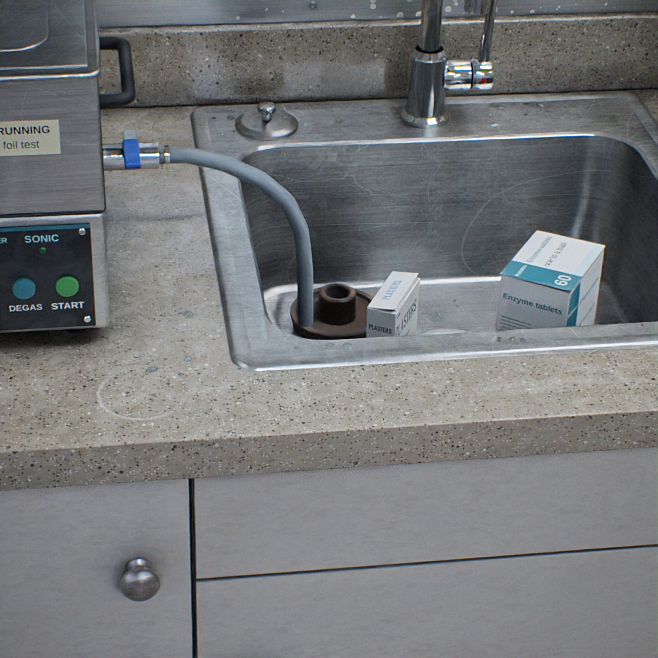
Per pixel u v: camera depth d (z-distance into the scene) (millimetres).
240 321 1452
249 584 1459
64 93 1291
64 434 1314
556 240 1677
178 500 1396
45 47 1313
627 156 1779
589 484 1452
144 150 1544
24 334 1432
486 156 1784
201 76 1800
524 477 1437
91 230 1361
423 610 1507
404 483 1421
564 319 1612
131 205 1628
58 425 1323
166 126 1775
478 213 1817
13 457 1297
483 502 1446
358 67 1821
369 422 1339
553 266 1633
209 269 1531
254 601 1471
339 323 1747
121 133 1759
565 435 1366
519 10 1826
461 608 1513
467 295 1826
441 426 1342
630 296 1782
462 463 1418
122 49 1465
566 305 1603
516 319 1639
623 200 1798
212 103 1820
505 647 1549
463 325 1775
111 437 1312
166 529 1411
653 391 1387
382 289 1641
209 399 1359
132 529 1406
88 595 1440
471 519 1455
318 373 1395
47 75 1278
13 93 1284
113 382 1375
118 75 1786
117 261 1538
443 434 1347
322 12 1793
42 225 1351
